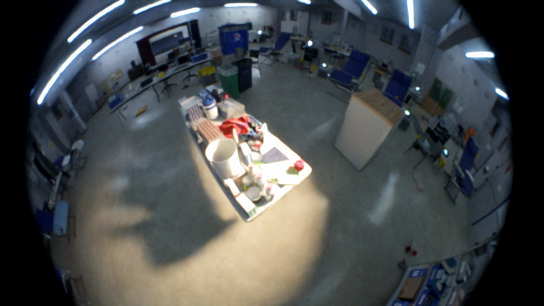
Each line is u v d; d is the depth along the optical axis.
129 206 1.406
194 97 1.534
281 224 1.439
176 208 1.500
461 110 1.760
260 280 1.054
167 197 1.582
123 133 2.548
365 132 1.506
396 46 5.008
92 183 1.506
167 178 1.767
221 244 1.282
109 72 4.869
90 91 3.676
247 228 1.409
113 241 0.976
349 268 1.055
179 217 1.431
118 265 0.772
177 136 2.324
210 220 1.445
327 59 6.069
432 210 1.225
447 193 1.315
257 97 3.068
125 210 1.350
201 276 1.026
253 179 0.852
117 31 2.017
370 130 1.424
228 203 1.587
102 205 1.281
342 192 1.649
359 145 1.673
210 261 1.150
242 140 1.194
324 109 2.797
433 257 0.716
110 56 4.108
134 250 1.021
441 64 1.874
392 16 3.084
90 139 2.633
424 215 1.224
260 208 0.838
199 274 1.037
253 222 1.453
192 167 1.898
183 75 4.779
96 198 1.323
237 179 0.891
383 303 0.628
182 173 1.830
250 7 9.131
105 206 1.289
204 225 1.402
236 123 1.157
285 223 1.445
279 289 0.988
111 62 4.515
